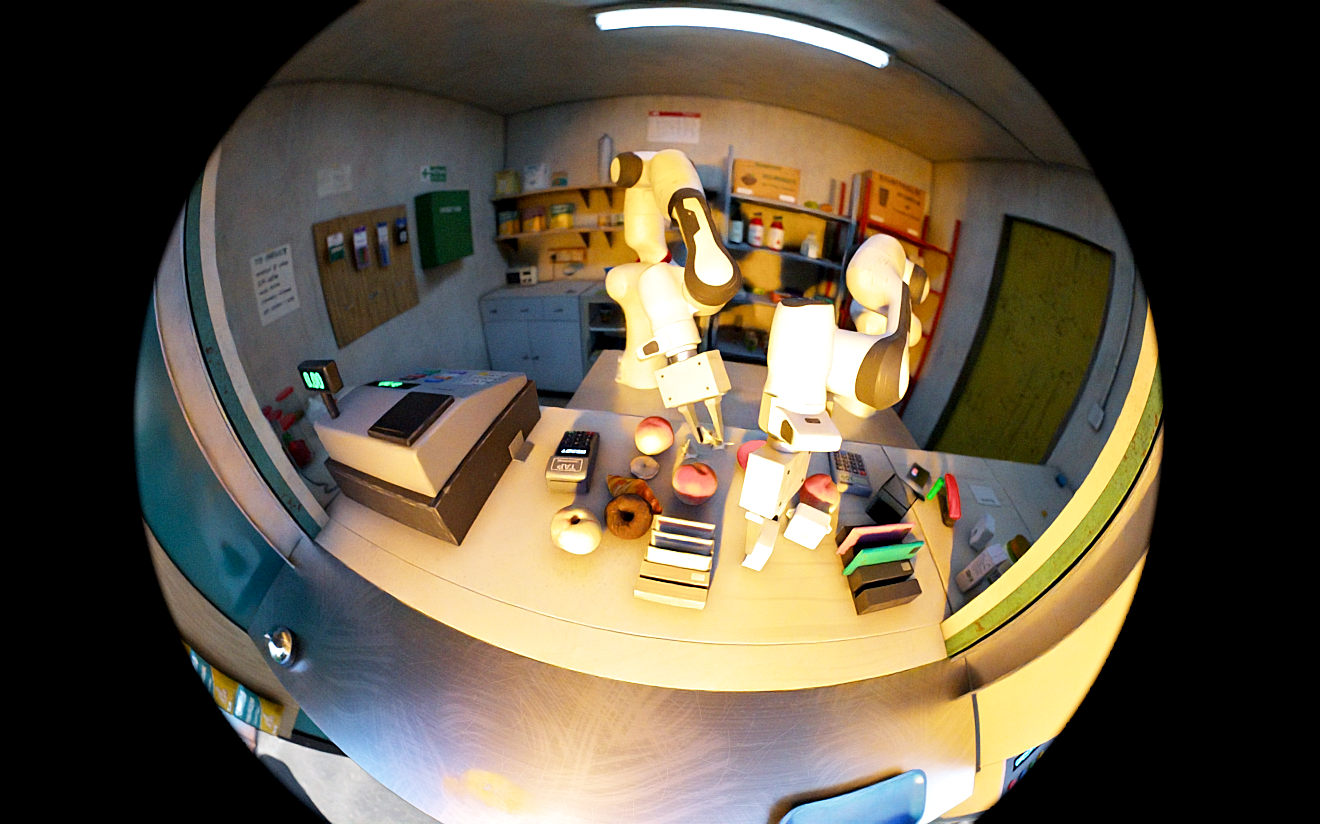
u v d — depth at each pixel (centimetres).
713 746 25.3
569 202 203.1
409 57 42.0
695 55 85.9
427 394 48.1
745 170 142.8
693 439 75.5
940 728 17.7
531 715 27.7
